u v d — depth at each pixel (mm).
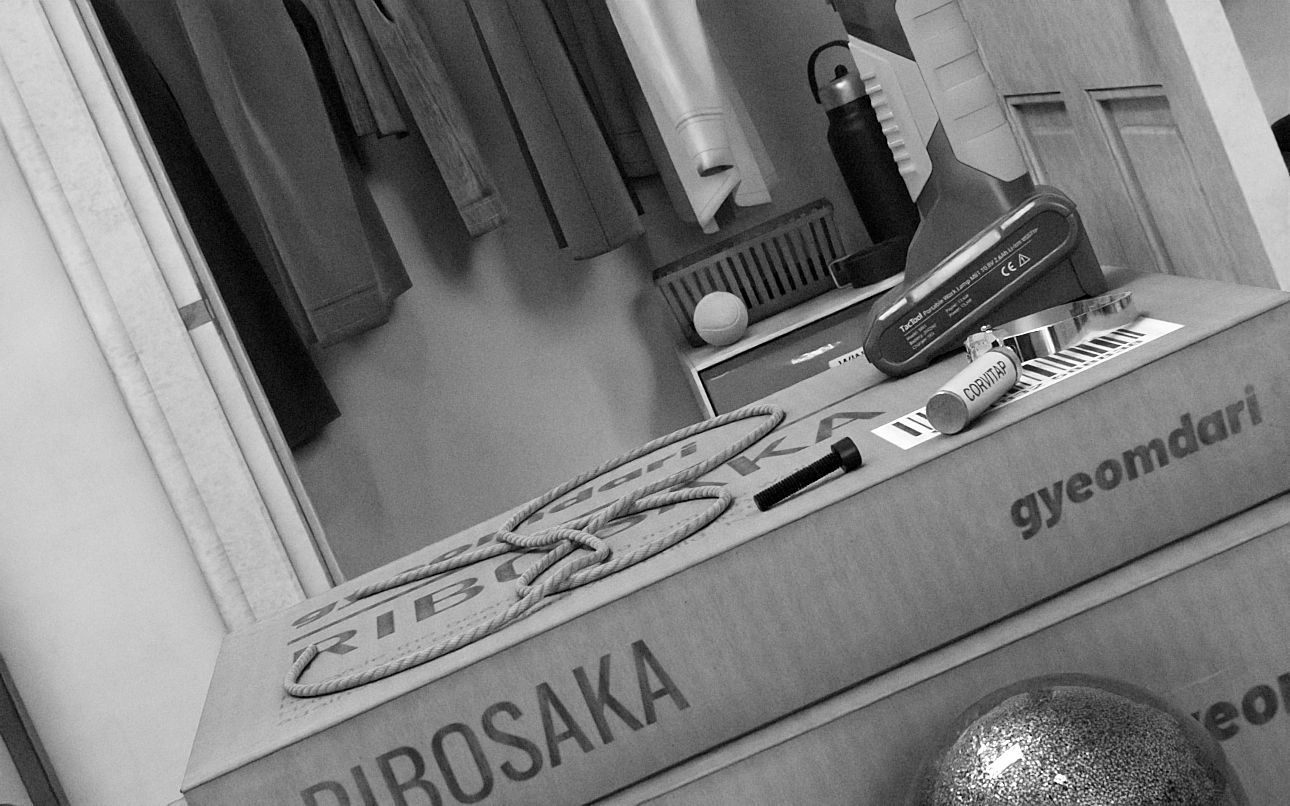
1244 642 897
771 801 896
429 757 906
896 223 3716
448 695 905
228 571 3227
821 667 914
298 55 3431
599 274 4003
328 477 4014
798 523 911
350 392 4004
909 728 896
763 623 912
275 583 3238
